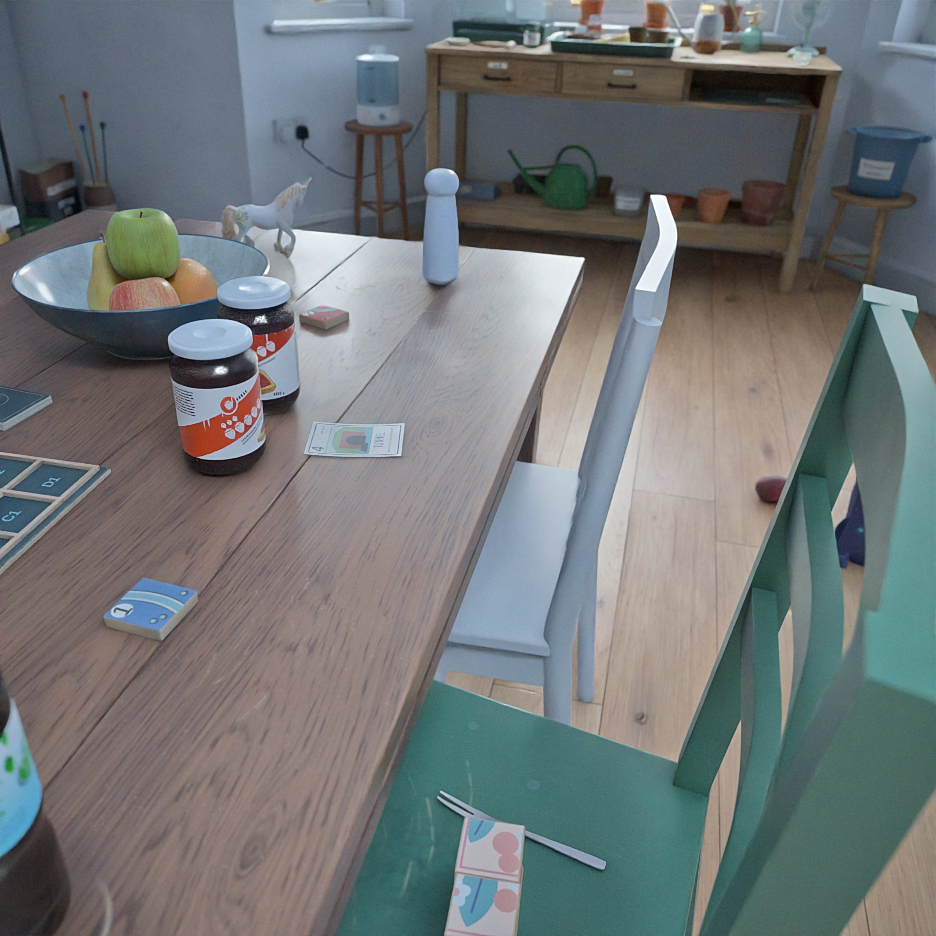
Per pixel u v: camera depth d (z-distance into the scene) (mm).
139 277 935
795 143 3590
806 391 2667
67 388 890
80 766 485
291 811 463
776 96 3247
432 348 1005
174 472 755
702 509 2081
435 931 702
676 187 3853
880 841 295
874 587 350
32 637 573
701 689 1569
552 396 2588
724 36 3497
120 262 926
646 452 2312
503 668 1039
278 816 461
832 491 634
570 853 761
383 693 539
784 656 1649
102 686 537
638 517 2043
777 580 686
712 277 3593
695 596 1797
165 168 3516
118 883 425
